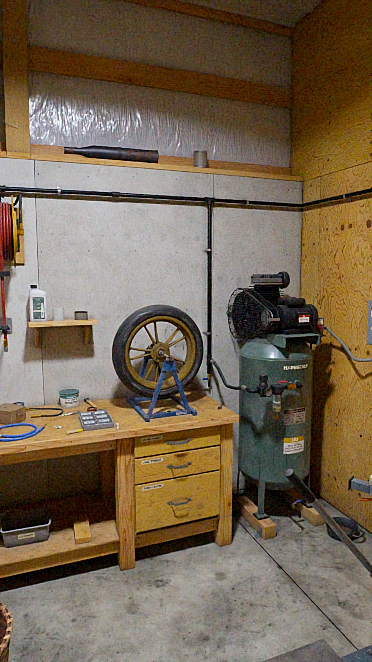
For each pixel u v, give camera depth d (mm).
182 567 2649
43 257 2839
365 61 2796
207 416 2708
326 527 2991
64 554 2500
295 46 3458
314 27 3233
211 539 2931
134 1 3017
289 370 2896
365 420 2972
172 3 3102
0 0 2721
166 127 3205
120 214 2987
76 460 3071
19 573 2418
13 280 2789
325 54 3141
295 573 2587
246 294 3069
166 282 3161
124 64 3034
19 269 2795
